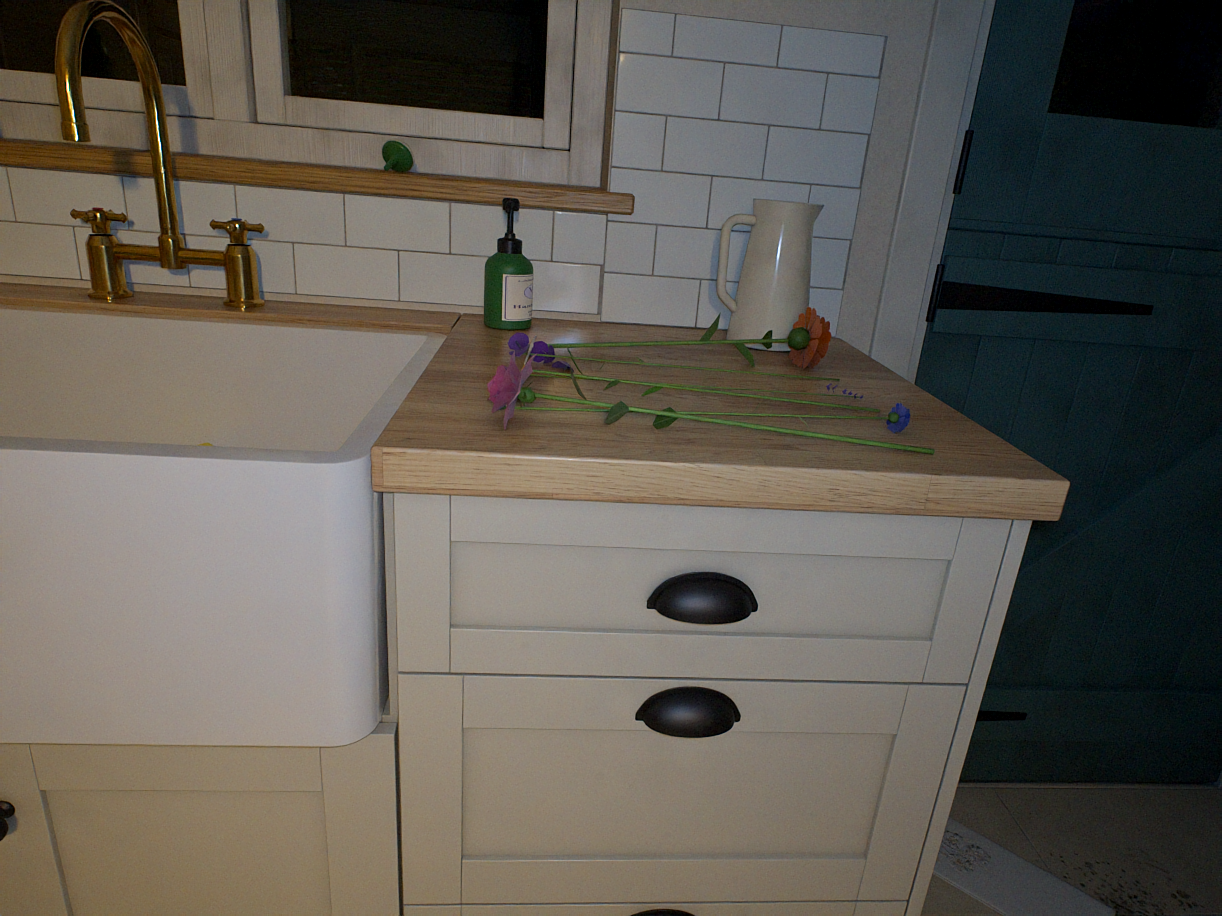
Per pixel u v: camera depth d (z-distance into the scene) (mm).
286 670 678
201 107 1276
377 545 687
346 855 798
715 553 717
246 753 745
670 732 744
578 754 785
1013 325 1268
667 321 1227
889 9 1105
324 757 753
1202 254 1269
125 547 626
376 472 635
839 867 857
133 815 770
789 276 1087
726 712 755
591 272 1191
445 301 1190
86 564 628
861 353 1155
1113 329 1284
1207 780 1678
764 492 669
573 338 1088
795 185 1170
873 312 1257
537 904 843
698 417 711
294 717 697
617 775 799
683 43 1091
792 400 834
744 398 861
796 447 714
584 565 711
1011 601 1457
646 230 1176
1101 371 1327
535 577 712
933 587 749
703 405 821
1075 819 1565
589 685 748
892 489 677
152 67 998
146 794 762
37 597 636
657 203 1164
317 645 672
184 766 745
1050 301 1256
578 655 735
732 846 845
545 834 819
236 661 671
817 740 803
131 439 1093
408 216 1143
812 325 1037
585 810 811
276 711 693
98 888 798
